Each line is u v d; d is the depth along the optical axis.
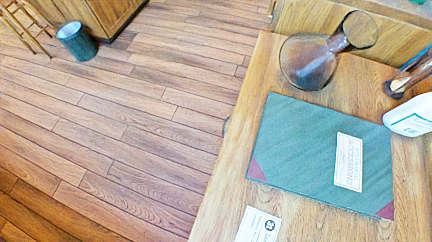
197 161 1.173
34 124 1.317
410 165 0.374
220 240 0.329
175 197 1.081
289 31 0.604
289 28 0.594
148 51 1.604
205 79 1.449
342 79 0.482
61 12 1.433
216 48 1.595
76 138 1.258
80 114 1.344
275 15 0.573
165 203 1.067
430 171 0.357
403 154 0.386
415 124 0.356
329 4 0.477
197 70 1.491
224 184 0.373
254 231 0.332
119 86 1.445
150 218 1.031
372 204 0.314
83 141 1.247
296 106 0.409
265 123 0.393
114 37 1.680
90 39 1.518
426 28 0.420
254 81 0.482
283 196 0.359
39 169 1.162
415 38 0.454
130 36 1.705
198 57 1.553
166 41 1.653
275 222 0.338
